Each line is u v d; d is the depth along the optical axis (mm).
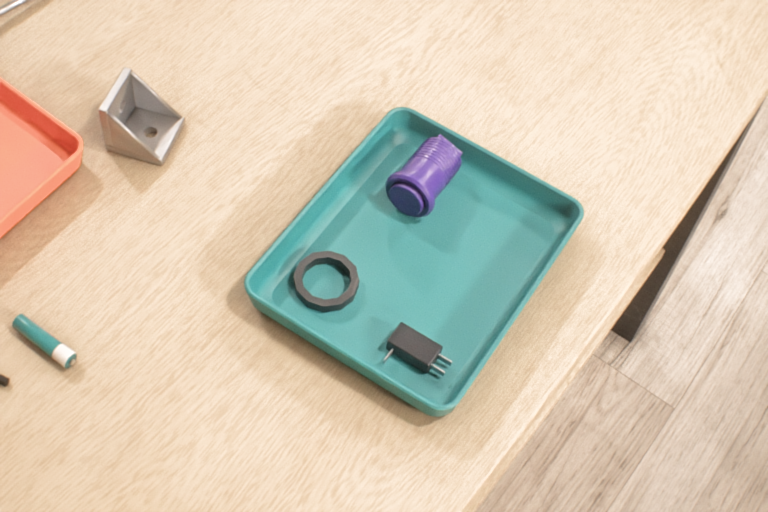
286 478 572
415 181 642
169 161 680
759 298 1553
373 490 573
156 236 648
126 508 554
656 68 761
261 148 691
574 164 706
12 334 604
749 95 756
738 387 1468
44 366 595
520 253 660
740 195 1656
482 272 650
